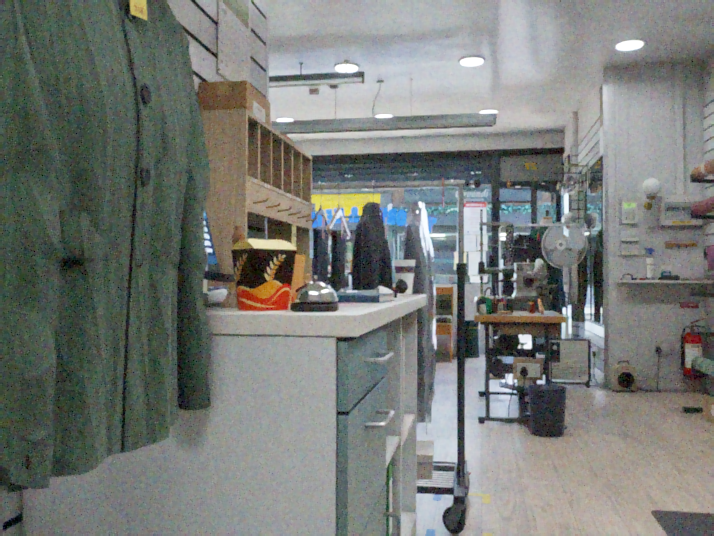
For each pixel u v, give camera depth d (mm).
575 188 7524
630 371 5740
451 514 2531
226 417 1119
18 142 671
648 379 5868
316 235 2805
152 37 977
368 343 1284
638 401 5309
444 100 7096
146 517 1142
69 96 752
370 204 2720
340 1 4570
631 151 5932
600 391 5780
